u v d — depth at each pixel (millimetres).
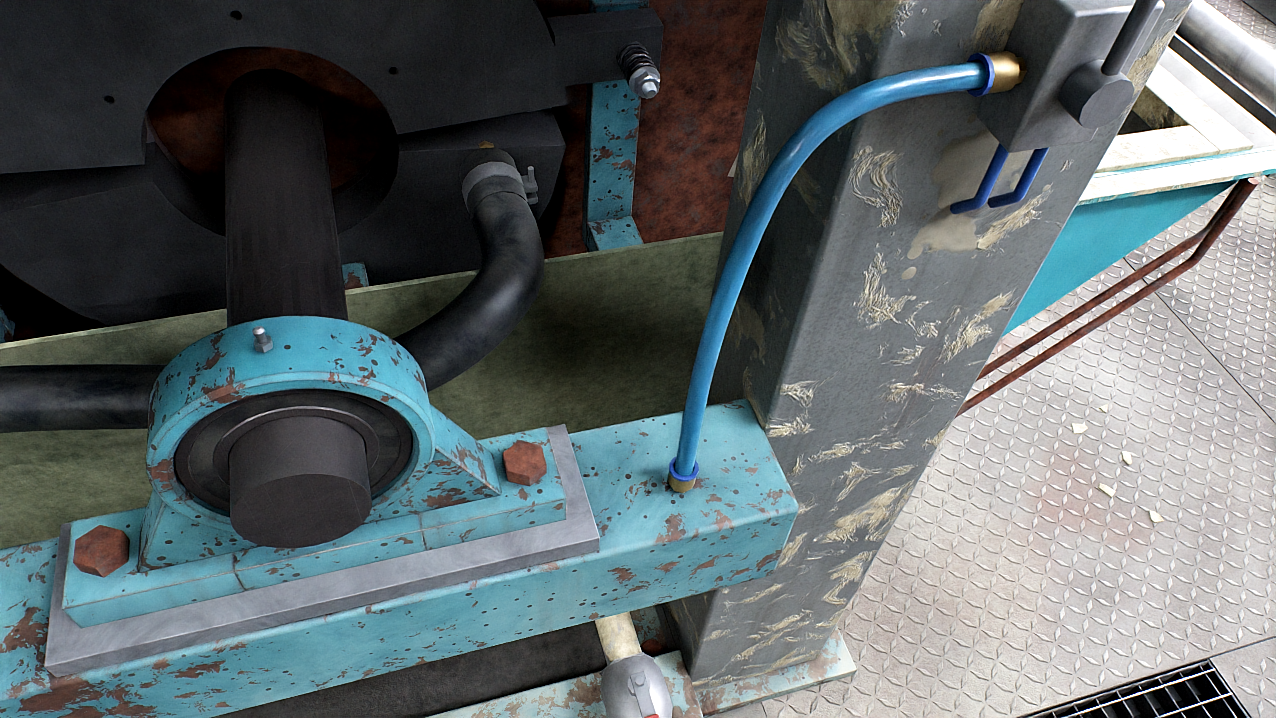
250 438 524
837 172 571
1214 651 1386
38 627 624
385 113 822
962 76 494
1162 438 1652
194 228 776
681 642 1220
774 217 677
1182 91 1081
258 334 492
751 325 761
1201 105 1063
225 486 560
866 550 1049
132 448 855
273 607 623
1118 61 476
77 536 615
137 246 773
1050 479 1576
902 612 1395
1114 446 1630
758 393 774
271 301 587
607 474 735
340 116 811
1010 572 1452
